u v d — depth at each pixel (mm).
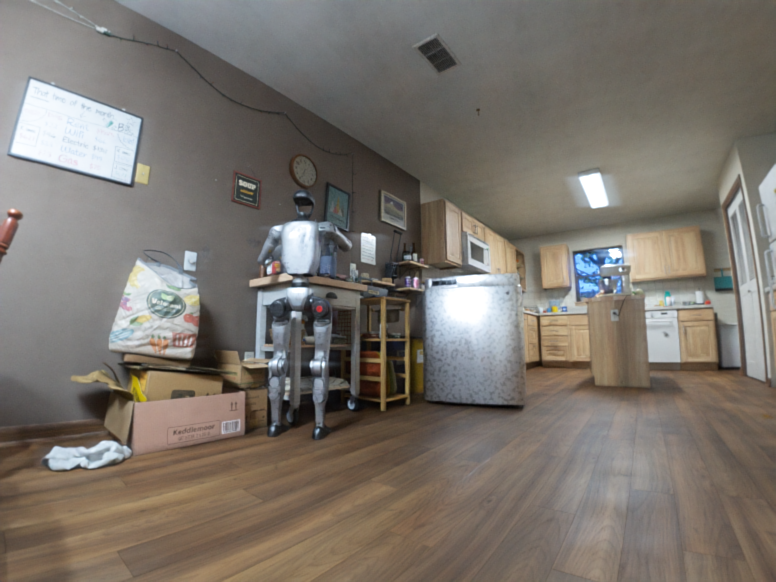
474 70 2426
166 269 1841
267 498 1042
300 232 1841
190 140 2089
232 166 2314
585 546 749
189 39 2087
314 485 1153
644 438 1563
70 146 1569
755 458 1146
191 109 2100
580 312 5375
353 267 3193
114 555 685
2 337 1327
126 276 1767
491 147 3491
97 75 1670
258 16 1954
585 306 5881
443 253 3991
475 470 1284
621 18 1857
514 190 4530
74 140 1583
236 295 2276
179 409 1510
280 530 858
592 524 845
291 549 774
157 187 1921
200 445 1544
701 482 1015
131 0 1740
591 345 3511
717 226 4731
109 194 1719
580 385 3485
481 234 4902
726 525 744
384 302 2504
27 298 1415
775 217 2121
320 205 2939
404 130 3225
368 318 2971
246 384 1900
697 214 4916
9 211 939
